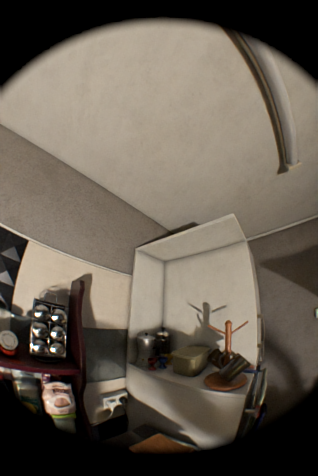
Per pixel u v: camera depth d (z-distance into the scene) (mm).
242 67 206
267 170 613
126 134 522
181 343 671
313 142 356
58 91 275
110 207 820
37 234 454
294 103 246
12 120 291
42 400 158
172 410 283
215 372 390
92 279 600
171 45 176
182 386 336
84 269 584
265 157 545
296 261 899
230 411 184
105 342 524
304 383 313
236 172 670
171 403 307
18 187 400
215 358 515
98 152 595
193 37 137
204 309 690
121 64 239
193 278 819
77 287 444
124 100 379
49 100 296
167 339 737
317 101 168
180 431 194
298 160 452
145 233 1001
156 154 621
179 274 896
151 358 532
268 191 748
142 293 778
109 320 588
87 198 705
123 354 557
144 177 753
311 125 288
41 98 271
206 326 637
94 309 553
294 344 603
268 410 341
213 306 666
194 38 140
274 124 377
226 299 638
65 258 526
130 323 646
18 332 260
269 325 846
